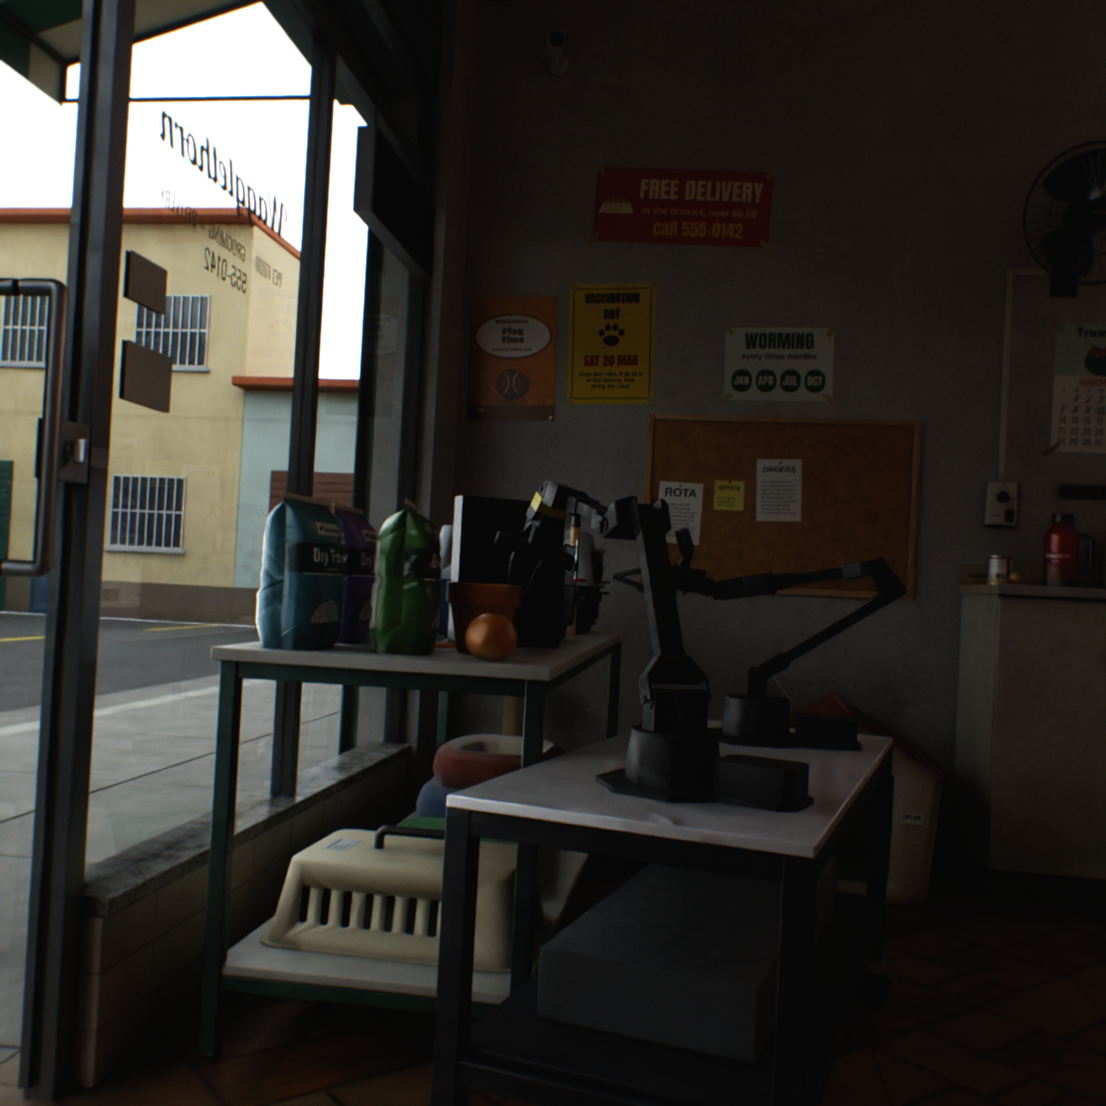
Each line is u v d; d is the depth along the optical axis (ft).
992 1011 7.099
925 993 7.364
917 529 11.463
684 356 11.854
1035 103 11.405
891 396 11.535
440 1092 4.507
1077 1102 5.850
